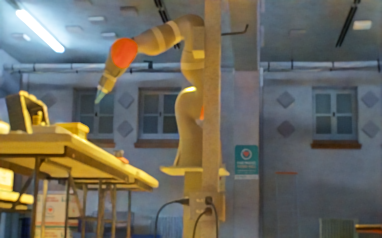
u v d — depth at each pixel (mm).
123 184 4389
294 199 13333
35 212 2834
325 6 10741
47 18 11611
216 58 2406
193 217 2290
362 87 14119
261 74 12623
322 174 13872
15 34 12500
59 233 6408
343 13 11059
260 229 13506
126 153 14401
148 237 13326
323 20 11434
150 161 14312
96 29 12183
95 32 12366
